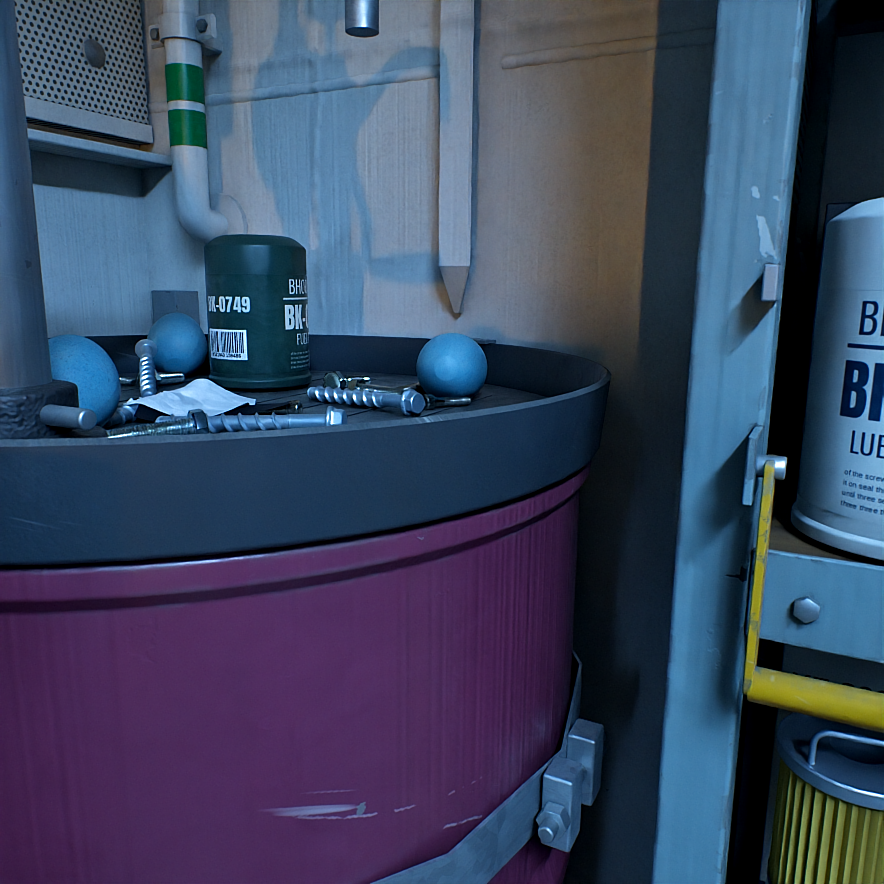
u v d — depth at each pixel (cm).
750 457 31.8
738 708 37.7
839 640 34.4
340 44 86.8
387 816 37.9
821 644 34.7
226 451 29.3
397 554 34.6
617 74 73.9
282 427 48.0
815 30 61.9
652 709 84.0
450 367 59.4
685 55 70.9
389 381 77.2
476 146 81.6
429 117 83.5
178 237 102.9
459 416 34.2
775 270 31.2
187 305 96.3
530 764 46.5
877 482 36.0
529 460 38.6
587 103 75.6
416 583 36.5
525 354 71.1
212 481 29.4
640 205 75.1
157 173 102.6
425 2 81.4
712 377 34.8
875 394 35.6
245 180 96.2
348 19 48.6
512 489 38.1
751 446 31.7
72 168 94.7
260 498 30.3
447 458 34.3
